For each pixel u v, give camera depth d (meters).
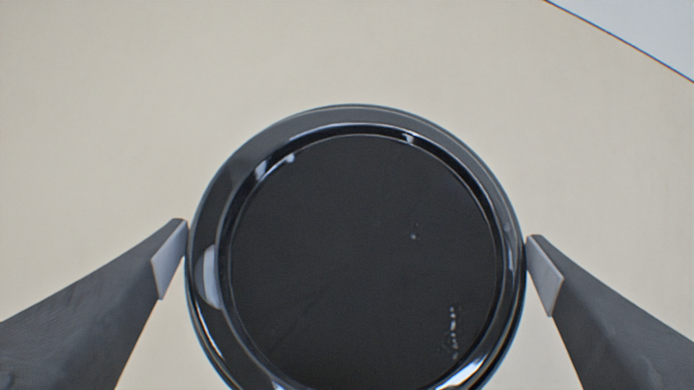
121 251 0.282
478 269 0.120
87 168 0.298
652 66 0.333
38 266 0.277
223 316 0.105
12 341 0.069
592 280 0.100
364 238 0.122
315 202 0.125
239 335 0.105
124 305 0.089
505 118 0.315
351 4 0.343
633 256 0.286
